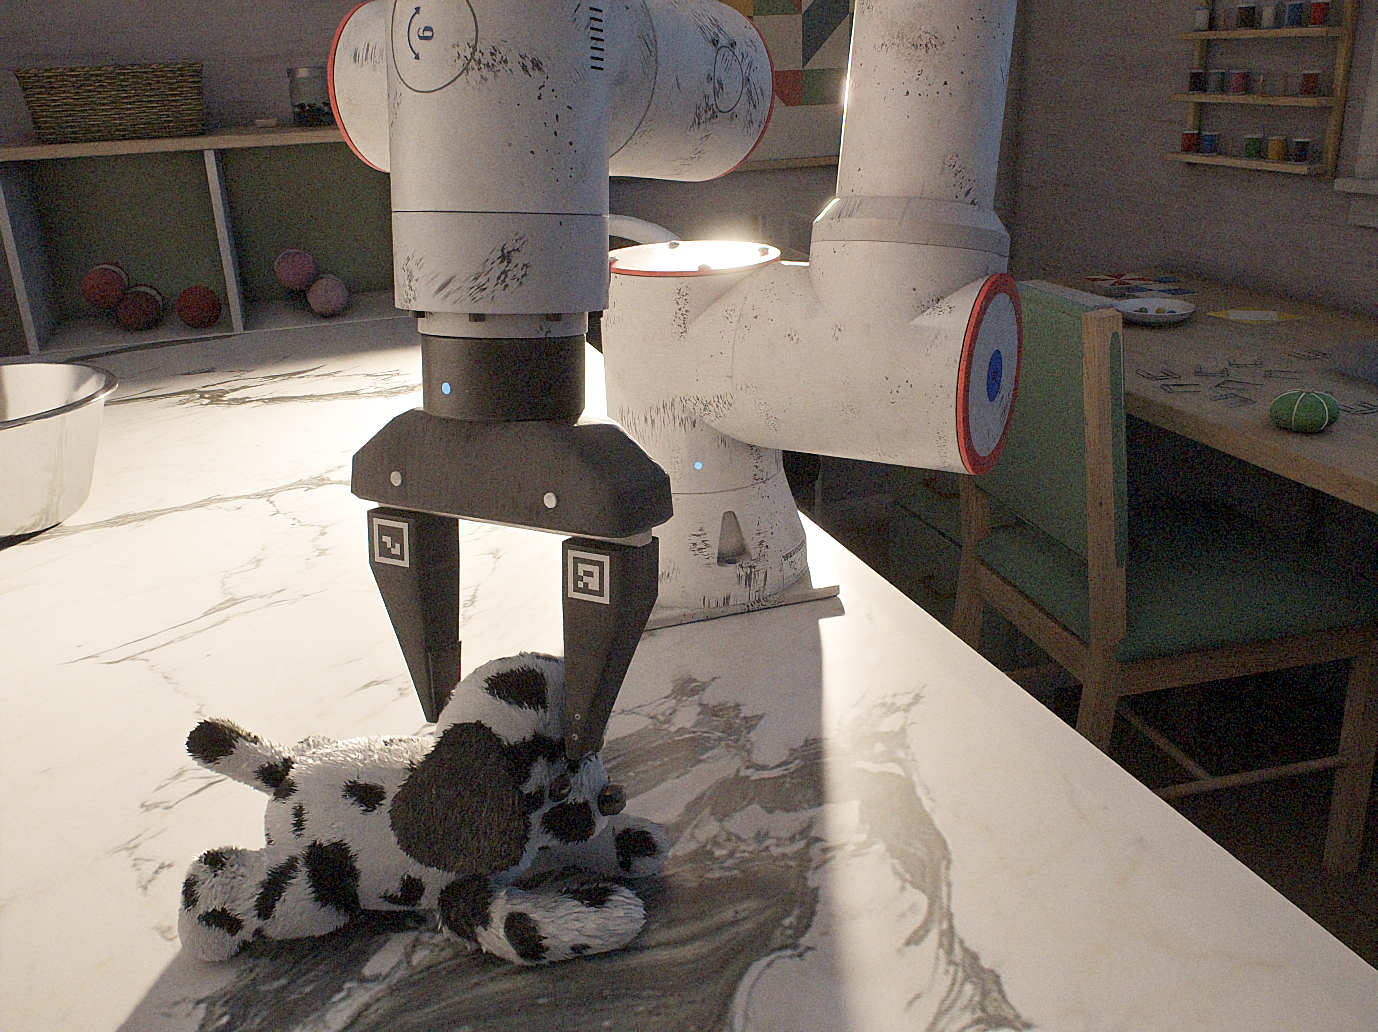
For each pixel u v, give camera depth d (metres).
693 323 0.742
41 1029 0.477
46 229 2.515
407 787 0.481
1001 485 1.866
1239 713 2.391
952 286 0.680
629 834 0.538
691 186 2.930
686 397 0.756
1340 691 2.379
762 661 0.738
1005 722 0.662
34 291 2.326
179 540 0.964
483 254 0.422
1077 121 2.911
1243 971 0.482
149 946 0.520
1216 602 1.736
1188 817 2.082
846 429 0.713
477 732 0.471
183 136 2.303
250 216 2.627
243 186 2.603
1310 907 1.860
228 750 0.529
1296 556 1.873
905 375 0.678
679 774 0.627
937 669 0.721
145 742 0.677
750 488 0.792
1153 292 2.445
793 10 2.851
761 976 0.489
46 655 0.782
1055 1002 0.470
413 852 0.490
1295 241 2.338
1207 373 1.862
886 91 0.683
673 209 2.935
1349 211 2.211
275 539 0.958
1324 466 1.472
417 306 0.435
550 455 0.441
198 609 0.840
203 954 0.501
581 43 0.421
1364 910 1.848
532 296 0.428
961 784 0.609
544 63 0.413
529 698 0.479
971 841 0.566
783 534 0.811
